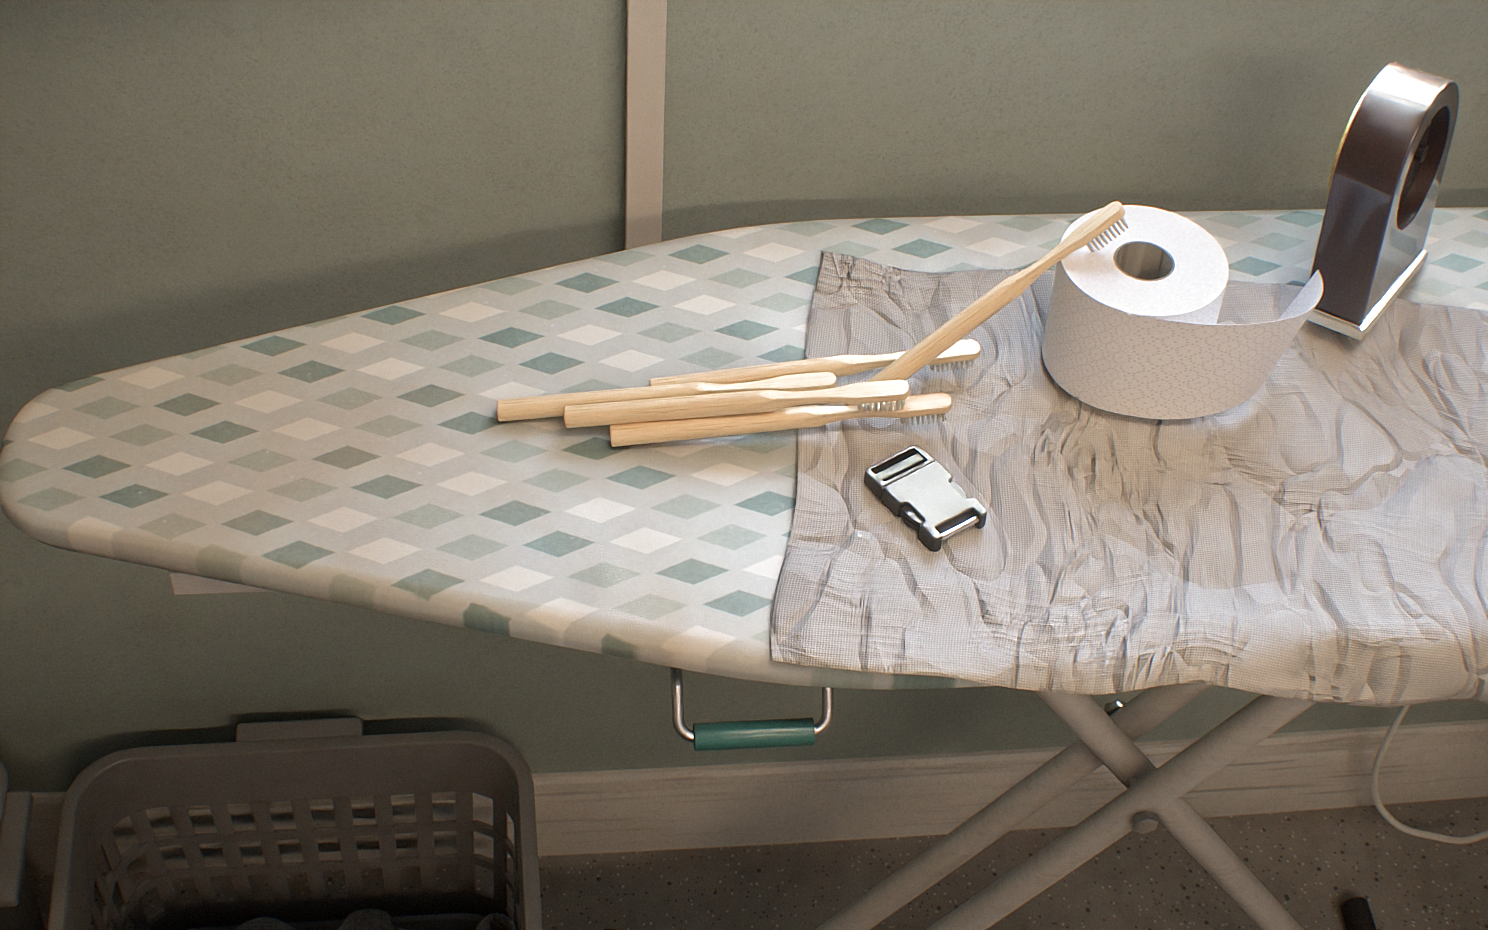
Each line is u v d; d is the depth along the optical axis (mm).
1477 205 1514
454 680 1817
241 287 1462
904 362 1156
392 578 1081
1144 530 1126
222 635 1743
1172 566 1110
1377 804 2002
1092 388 1172
